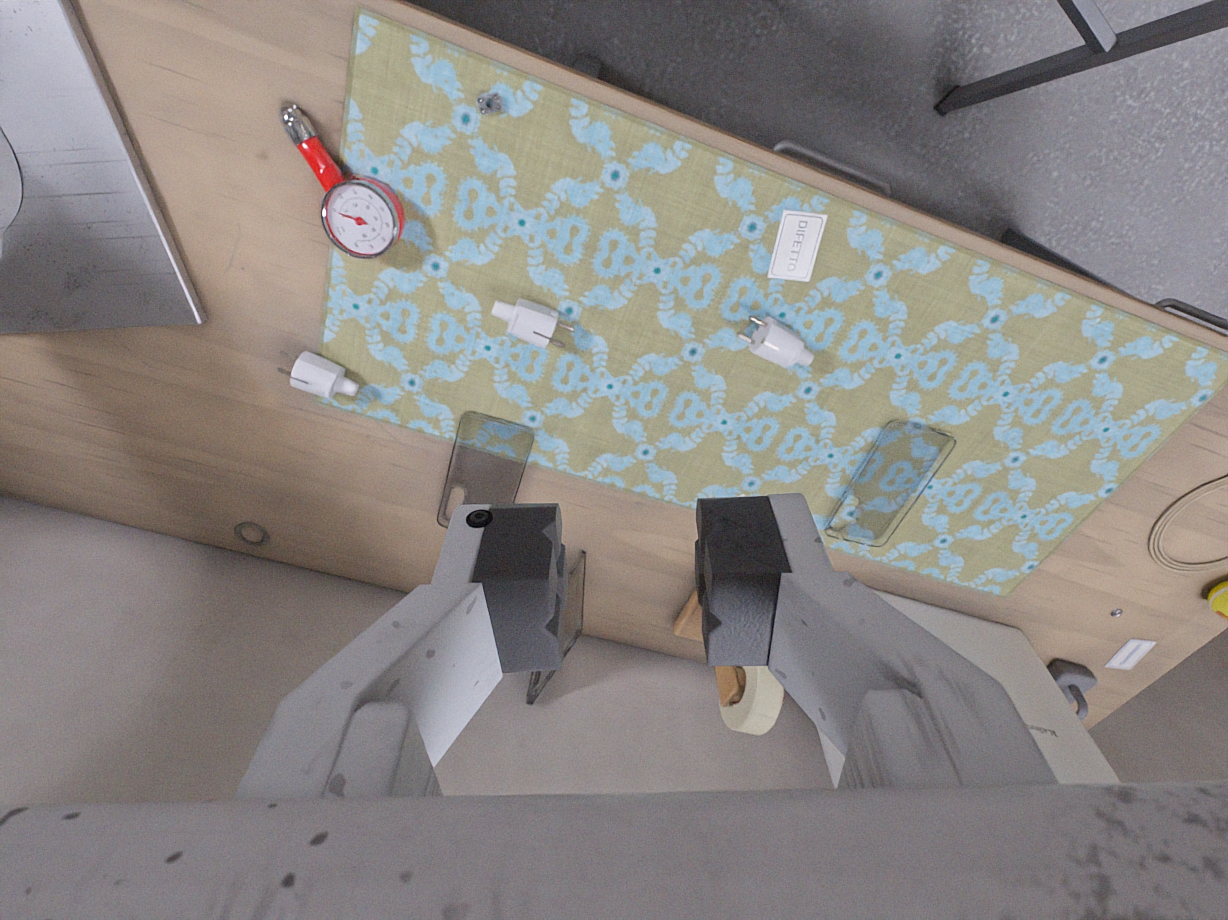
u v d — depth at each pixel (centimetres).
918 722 5.9
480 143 52.4
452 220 55.9
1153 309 60.1
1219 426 67.3
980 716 5.9
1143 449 68.8
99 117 50.4
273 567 79.2
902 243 56.6
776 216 55.4
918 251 57.0
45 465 71.5
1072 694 87.4
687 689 86.0
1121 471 70.5
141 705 62.2
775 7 117.9
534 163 53.2
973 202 137.0
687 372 64.1
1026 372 63.7
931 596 82.2
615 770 73.4
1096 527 75.3
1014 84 110.1
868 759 6.0
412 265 58.2
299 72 49.8
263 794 5.7
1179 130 128.8
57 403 66.9
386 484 72.6
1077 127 128.7
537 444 69.2
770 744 83.5
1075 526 75.1
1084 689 88.6
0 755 55.4
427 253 57.5
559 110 51.0
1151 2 117.0
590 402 66.1
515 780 68.7
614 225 56.0
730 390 65.2
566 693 79.2
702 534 8.8
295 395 66.1
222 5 47.4
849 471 70.8
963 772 5.5
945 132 129.4
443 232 56.5
